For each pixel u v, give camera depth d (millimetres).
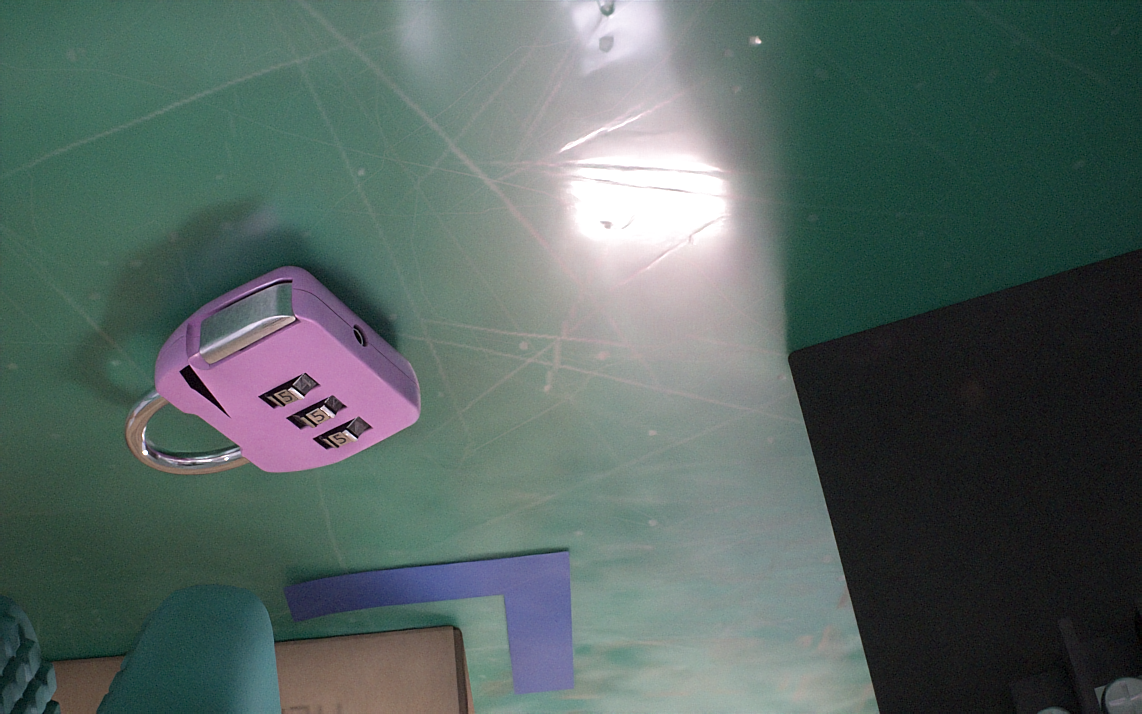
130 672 93
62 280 198
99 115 178
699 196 199
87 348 209
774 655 299
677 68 182
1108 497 193
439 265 204
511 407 229
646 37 178
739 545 266
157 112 179
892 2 177
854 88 187
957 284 218
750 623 288
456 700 264
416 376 221
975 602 191
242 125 182
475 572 262
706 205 201
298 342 195
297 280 195
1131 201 208
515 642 282
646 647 291
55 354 209
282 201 192
